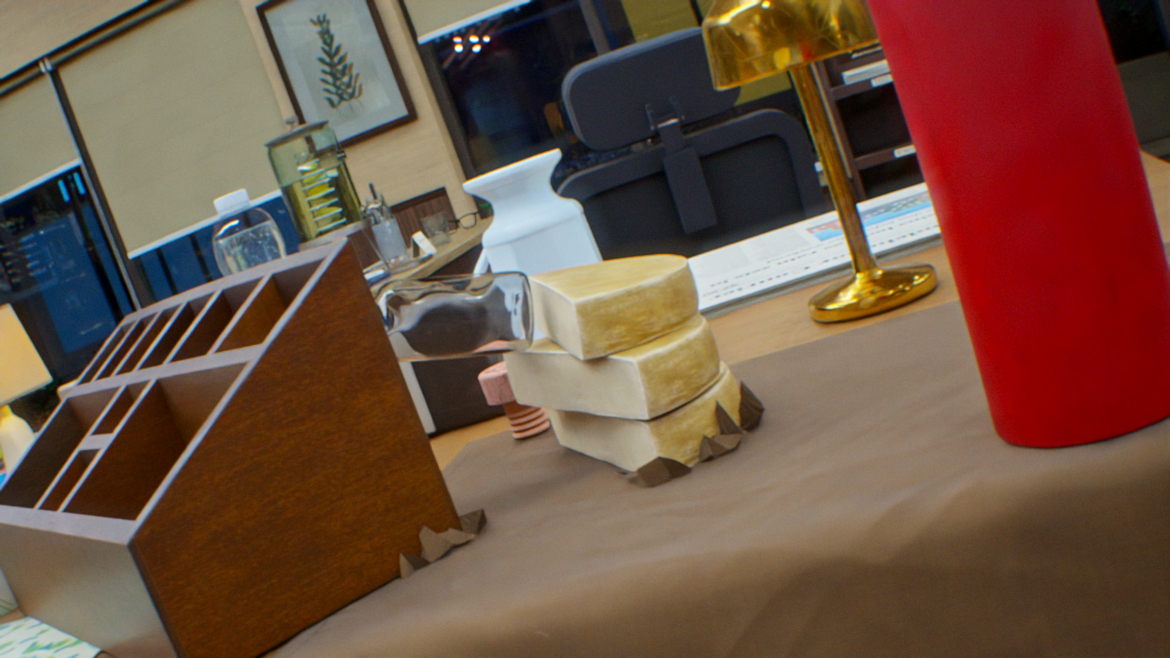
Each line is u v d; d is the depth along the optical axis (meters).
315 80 5.159
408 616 0.524
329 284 0.555
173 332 0.708
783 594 0.446
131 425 0.645
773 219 2.385
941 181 0.429
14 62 5.445
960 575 0.427
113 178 5.623
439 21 5.051
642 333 0.574
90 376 0.812
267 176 5.453
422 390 0.842
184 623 0.526
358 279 0.563
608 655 0.470
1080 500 0.411
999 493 0.423
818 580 0.442
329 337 0.557
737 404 0.601
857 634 0.443
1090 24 0.393
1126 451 0.411
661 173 2.330
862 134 4.732
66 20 5.320
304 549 0.554
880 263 0.877
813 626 0.446
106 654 0.642
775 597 0.447
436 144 5.153
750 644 0.454
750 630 0.452
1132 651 0.422
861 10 0.689
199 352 0.663
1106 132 0.398
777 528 0.464
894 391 0.575
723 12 0.699
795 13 0.676
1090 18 0.393
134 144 5.544
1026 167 0.402
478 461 0.738
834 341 0.706
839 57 4.649
